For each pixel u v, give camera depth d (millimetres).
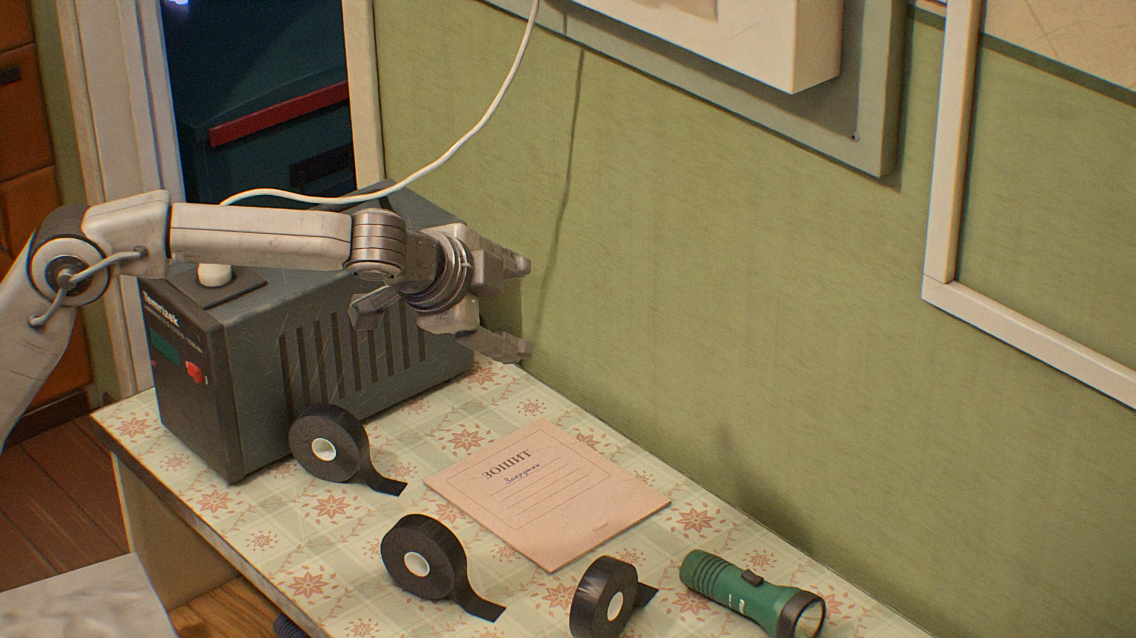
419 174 1852
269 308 1853
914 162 1531
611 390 2022
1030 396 1523
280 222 1414
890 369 1651
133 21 2872
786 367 1767
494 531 1844
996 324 1505
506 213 2057
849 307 1664
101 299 3188
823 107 1562
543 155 1958
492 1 1888
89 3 2818
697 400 1902
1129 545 1492
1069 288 1445
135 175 3011
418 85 2103
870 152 1538
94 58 2866
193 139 3212
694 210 1790
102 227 1403
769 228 1712
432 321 1525
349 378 1967
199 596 2232
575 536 1834
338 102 3402
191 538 2185
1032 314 1488
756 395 1821
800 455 1800
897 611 1730
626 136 1832
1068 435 1504
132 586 1998
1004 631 1655
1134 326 1405
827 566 1790
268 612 2203
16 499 3160
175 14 3593
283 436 1937
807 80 1503
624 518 1857
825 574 1781
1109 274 1406
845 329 1679
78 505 3143
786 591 1681
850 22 1499
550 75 1895
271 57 3390
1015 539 1600
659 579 1782
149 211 1401
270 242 1410
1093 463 1492
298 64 3358
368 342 1964
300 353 1905
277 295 1867
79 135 2955
